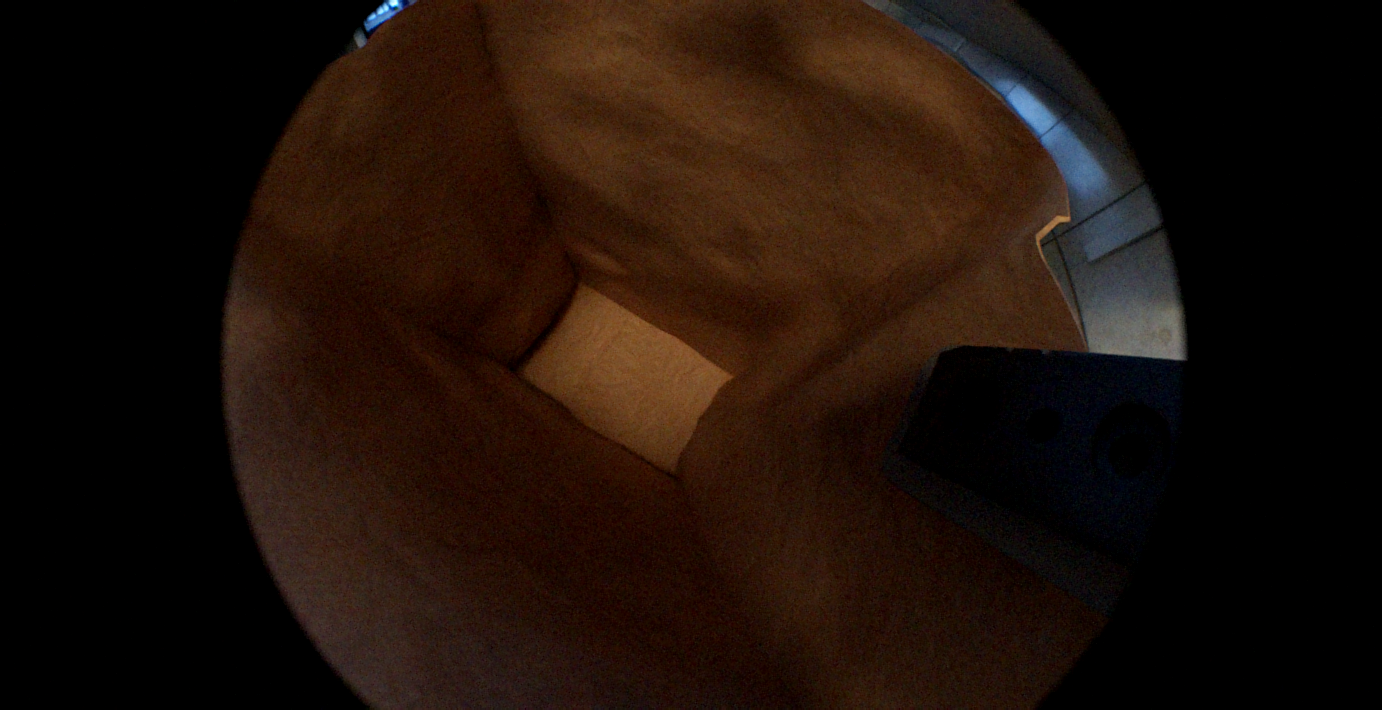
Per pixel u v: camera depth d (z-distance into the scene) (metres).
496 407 0.144
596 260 0.277
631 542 0.099
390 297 0.116
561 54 0.079
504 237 0.186
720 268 0.184
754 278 0.175
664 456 0.331
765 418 0.120
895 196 0.085
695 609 0.064
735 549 0.099
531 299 0.257
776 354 0.233
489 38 0.066
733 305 0.223
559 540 0.066
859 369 0.063
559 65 0.085
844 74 0.054
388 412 0.053
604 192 0.165
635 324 0.365
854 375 0.065
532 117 0.121
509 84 0.099
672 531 0.136
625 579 0.064
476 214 0.143
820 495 0.069
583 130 0.125
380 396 0.055
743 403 0.185
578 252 0.278
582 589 0.051
